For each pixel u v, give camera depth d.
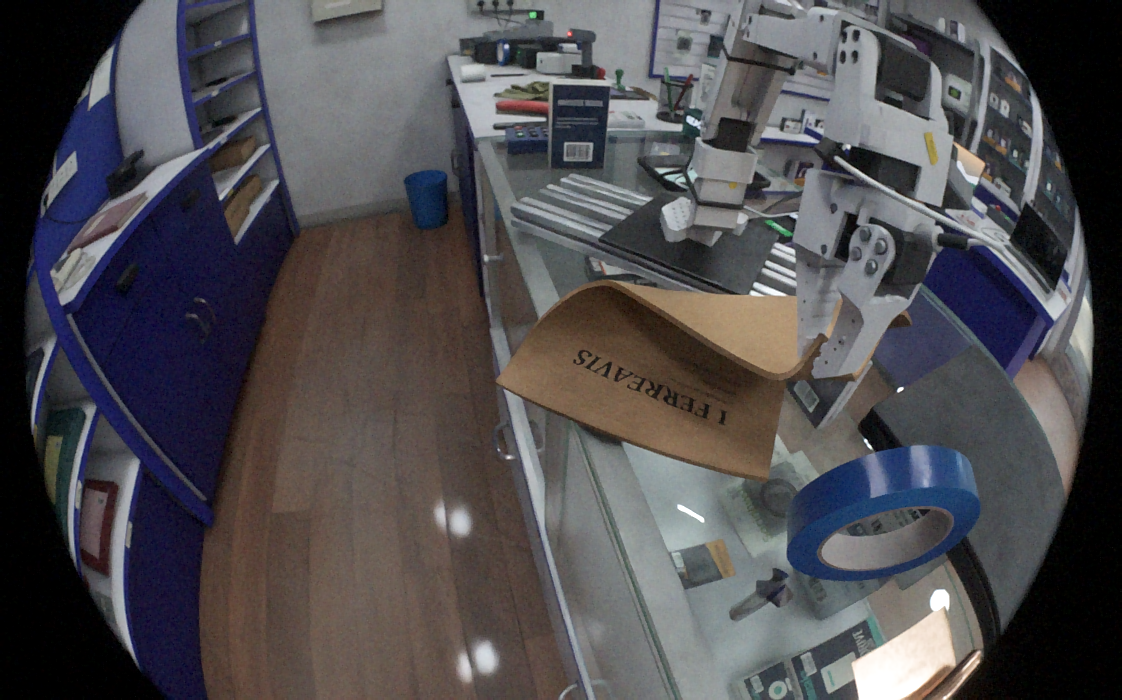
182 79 0.971
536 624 0.953
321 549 1.050
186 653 0.640
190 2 1.157
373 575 1.015
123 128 0.943
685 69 2.353
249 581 0.934
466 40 1.879
